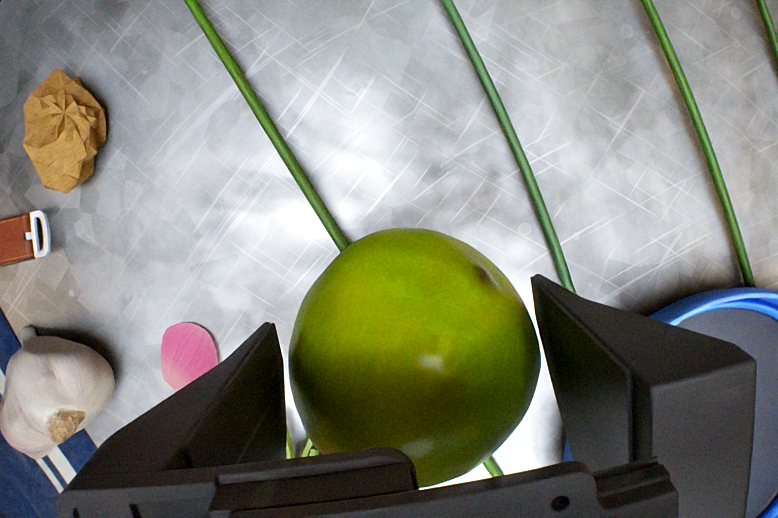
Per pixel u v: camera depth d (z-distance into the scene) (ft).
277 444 0.511
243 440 0.440
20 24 0.985
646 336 0.373
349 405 0.497
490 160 1.007
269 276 1.033
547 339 0.520
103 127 0.984
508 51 0.986
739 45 0.974
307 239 1.025
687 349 0.341
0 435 1.074
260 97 1.000
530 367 0.519
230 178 1.015
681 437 0.315
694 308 0.890
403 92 0.996
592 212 1.014
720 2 0.966
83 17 0.984
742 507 0.326
